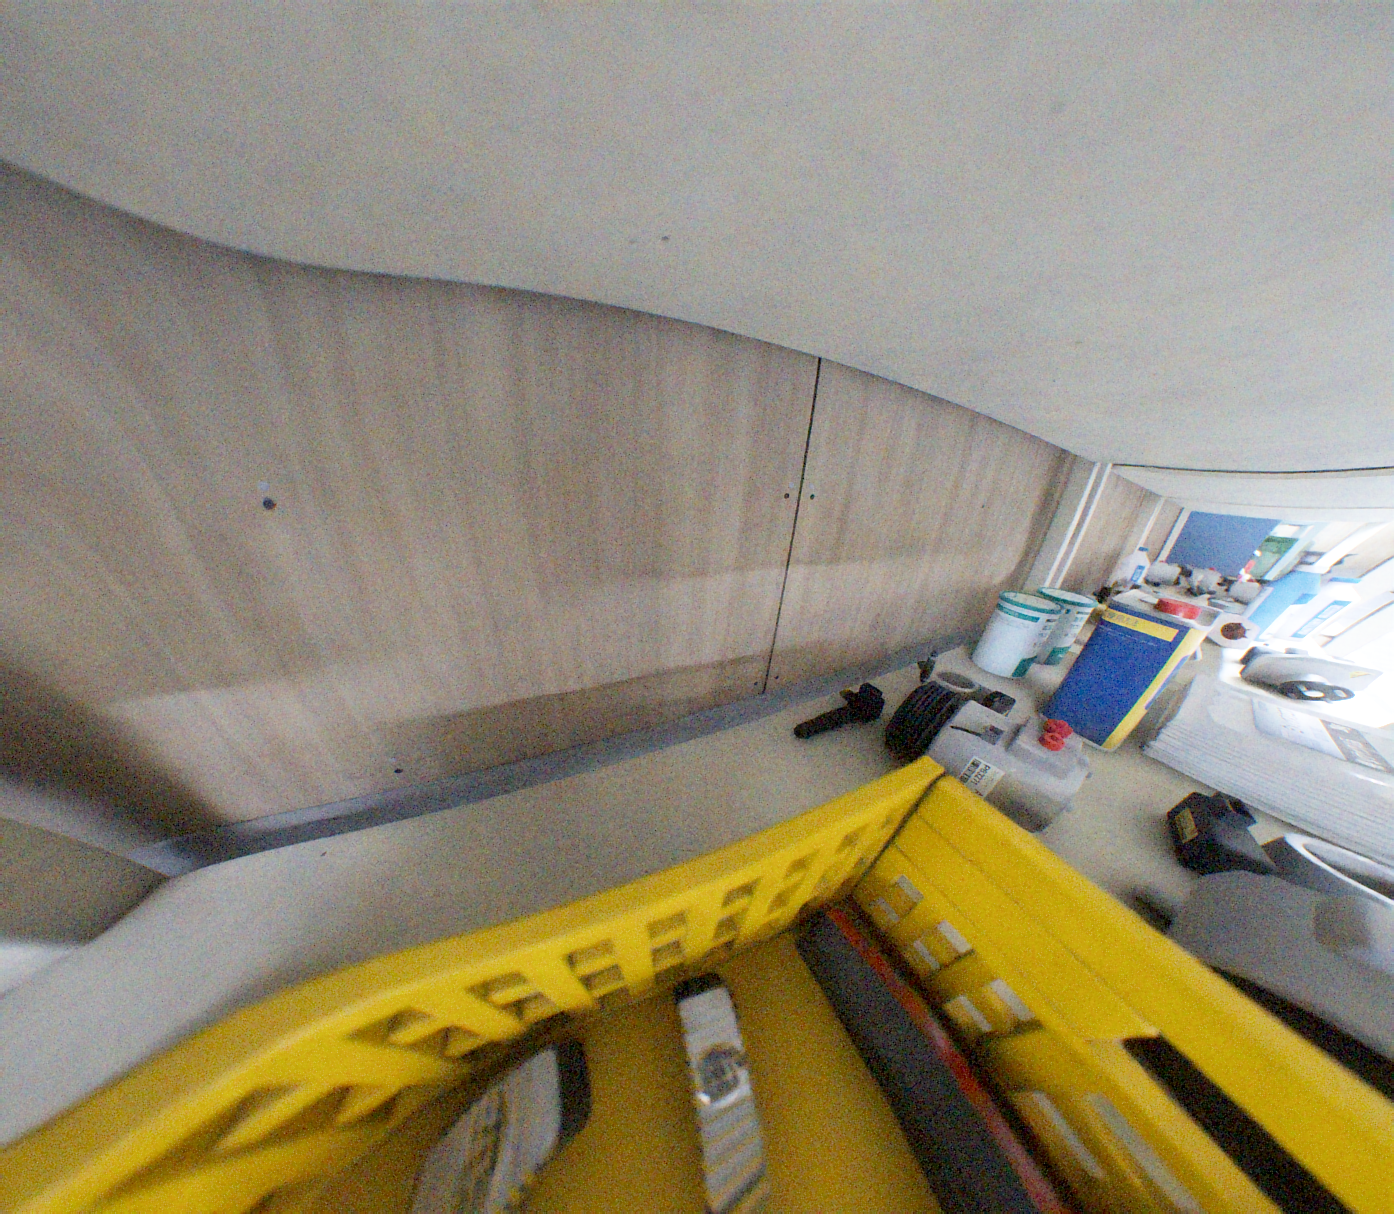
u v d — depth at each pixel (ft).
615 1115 0.438
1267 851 0.778
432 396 0.682
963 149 0.233
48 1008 0.548
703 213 0.343
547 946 0.316
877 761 1.320
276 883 0.722
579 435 0.856
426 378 0.662
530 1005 0.446
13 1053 0.518
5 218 0.388
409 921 0.701
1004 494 1.968
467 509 0.815
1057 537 2.276
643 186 0.300
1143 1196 0.349
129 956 0.590
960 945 0.701
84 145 0.276
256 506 0.610
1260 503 2.807
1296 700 1.697
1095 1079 0.352
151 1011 0.534
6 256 0.394
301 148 0.250
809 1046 0.519
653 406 0.903
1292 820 0.959
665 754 1.328
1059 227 0.295
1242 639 2.392
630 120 0.226
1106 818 1.012
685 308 0.610
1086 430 1.205
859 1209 0.392
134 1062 0.496
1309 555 9.808
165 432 0.494
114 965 0.582
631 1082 0.470
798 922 0.728
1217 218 0.276
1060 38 0.183
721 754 1.341
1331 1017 0.441
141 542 0.534
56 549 0.492
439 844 0.907
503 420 0.766
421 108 0.220
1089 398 0.832
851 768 1.285
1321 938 0.515
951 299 0.482
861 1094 0.464
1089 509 2.288
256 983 0.559
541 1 0.175
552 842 0.956
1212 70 0.200
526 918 0.339
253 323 0.489
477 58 0.195
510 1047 0.472
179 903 0.661
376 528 0.741
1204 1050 0.281
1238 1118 0.440
